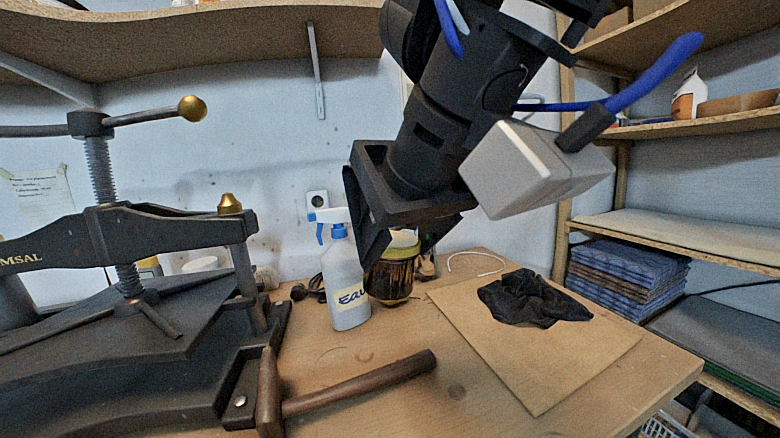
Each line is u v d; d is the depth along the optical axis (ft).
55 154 1.460
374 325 1.445
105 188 0.861
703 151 2.152
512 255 2.931
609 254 2.479
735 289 2.008
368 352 1.215
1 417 0.683
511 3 2.312
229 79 1.789
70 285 1.649
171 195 1.822
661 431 1.905
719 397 2.126
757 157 1.802
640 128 1.829
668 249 1.707
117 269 0.930
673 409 1.959
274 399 0.745
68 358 0.626
